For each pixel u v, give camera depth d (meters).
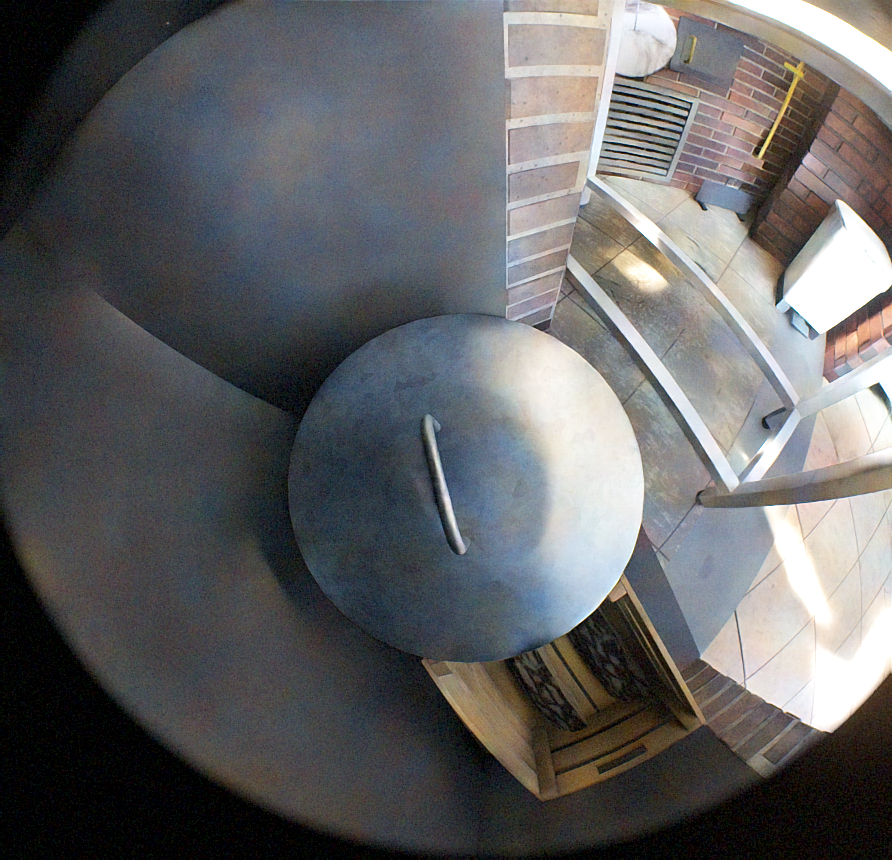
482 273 0.372
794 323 0.662
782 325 0.709
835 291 0.507
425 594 0.166
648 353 0.548
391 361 0.261
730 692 0.165
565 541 0.183
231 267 0.202
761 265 0.833
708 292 0.625
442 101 0.176
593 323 0.743
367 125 0.169
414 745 0.163
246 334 0.271
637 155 1.005
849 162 0.372
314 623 0.231
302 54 0.105
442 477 0.172
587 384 0.246
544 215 0.323
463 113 0.190
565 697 0.270
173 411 0.198
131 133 0.068
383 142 0.186
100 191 0.074
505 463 0.209
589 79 0.186
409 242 0.283
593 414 0.232
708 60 0.519
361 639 0.284
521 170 0.260
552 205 0.314
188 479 0.184
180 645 0.067
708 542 0.467
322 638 0.223
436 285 0.355
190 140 0.104
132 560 0.078
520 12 0.126
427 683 0.322
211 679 0.065
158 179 0.106
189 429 0.213
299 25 0.087
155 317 0.181
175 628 0.074
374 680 0.234
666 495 0.535
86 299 0.103
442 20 0.120
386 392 0.242
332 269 0.266
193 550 0.145
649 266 0.828
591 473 0.207
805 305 0.632
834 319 0.552
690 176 0.973
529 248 0.365
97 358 0.112
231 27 0.064
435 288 0.359
